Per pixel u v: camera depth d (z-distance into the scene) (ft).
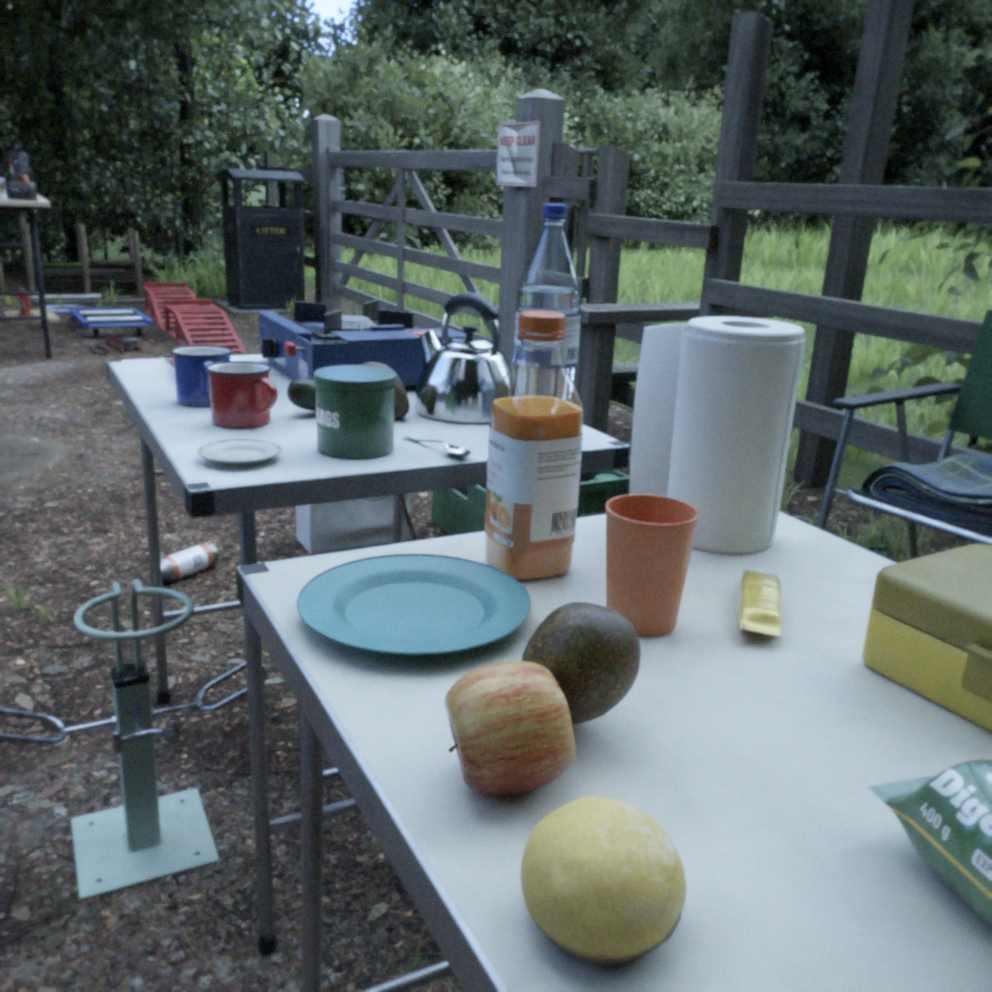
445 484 3.945
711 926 1.530
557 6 52.457
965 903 1.611
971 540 6.041
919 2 56.366
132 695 4.692
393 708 2.103
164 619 6.125
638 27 55.559
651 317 11.876
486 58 49.484
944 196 8.466
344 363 4.961
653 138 53.614
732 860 1.680
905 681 2.281
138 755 4.804
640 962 1.453
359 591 2.630
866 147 10.349
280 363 5.435
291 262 23.851
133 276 25.925
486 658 2.340
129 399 4.801
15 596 7.570
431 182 43.748
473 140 41.084
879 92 10.186
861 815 1.819
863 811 1.831
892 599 2.281
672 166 51.949
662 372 3.291
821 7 55.613
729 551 3.074
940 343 8.650
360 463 3.873
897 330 9.041
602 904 1.379
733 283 10.963
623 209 13.255
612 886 1.384
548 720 1.729
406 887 1.719
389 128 37.836
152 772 4.867
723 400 2.931
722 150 11.070
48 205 16.135
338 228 24.137
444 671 2.270
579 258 14.131
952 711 2.203
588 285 13.888
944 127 60.238
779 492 3.096
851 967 1.466
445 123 42.001
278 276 23.807
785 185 10.098
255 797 4.139
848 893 1.617
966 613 2.125
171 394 4.889
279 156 44.074
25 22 24.263
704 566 2.974
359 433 3.880
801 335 2.939
